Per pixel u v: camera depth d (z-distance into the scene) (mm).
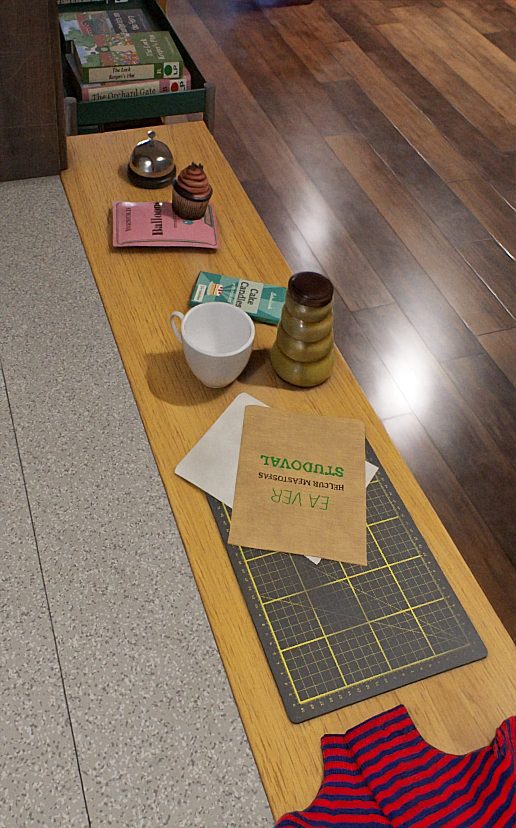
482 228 3236
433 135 3718
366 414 1082
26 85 1327
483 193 3411
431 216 3272
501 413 2548
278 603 878
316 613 873
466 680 838
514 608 2082
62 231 1312
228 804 741
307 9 4597
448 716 811
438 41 4411
